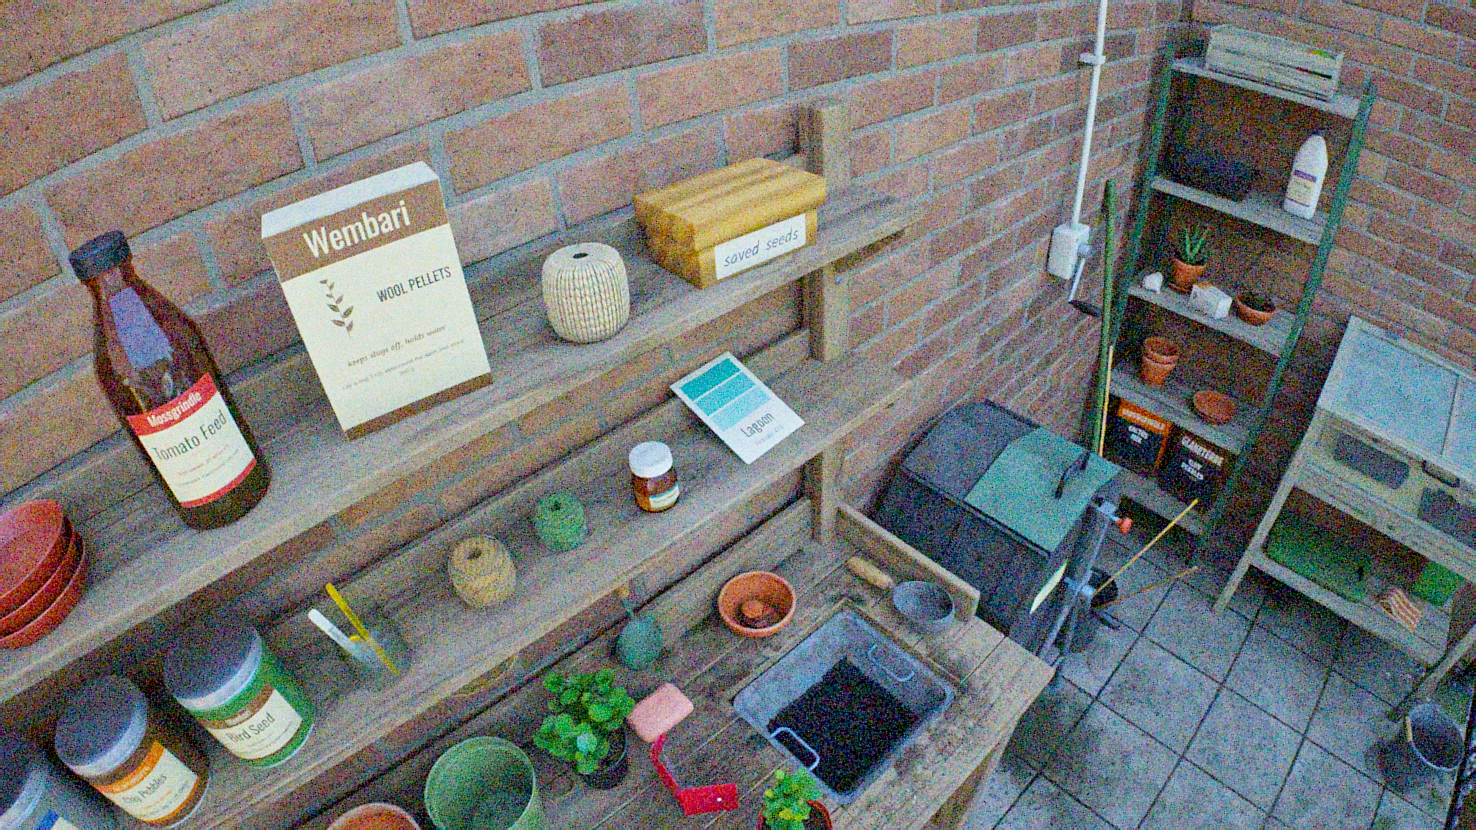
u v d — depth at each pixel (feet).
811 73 2.863
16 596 1.162
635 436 2.949
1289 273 5.922
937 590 3.714
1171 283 6.529
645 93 2.399
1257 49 4.594
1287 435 6.589
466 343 1.854
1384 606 5.416
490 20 1.920
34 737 1.680
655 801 3.030
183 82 1.431
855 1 2.833
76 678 1.755
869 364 3.417
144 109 1.396
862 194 2.910
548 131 2.226
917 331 4.341
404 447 1.754
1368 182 4.936
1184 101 6.023
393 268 1.641
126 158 1.409
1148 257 7.128
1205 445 6.881
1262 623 6.456
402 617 2.361
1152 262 7.005
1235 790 5.118
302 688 2.043
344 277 1.579
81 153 1.322
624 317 2.094
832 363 3.443
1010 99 3.966
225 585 2.060
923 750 3.136
